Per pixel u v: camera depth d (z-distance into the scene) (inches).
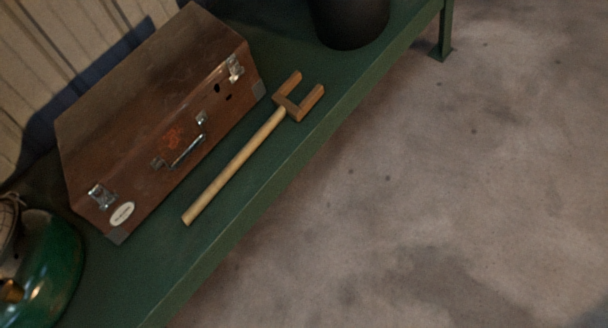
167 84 27.58
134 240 27.11
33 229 25.51
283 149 27.16
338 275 28.66
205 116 27.47
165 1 46.39
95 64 43.67
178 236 25.87
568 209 25.66
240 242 33.53
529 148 29.19
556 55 33.34
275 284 30.03
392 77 38.82
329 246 30.32
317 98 28.44
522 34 36.11
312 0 29.35
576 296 22.68
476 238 26.69
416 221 28.98
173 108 25.48
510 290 24.08
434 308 25.03
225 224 25.05
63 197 33.20
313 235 31.40
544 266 24.19
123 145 25.04
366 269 28.18
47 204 33.44
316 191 33.87
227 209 25.74
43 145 43.23
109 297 24.89
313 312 27.69
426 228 28.39
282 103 28.91
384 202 30.88
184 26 32.18
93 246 28.24
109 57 44.41
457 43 38.42
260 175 26.49
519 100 31.99
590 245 23.97
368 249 29.03
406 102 36.23
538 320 22.65
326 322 26.95
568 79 31.51
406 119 35.04
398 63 39.70
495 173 28.98
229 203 25.99
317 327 26.96
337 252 29.78
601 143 27.47
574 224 25.00
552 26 35.40
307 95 28.37
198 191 27.71
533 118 30.55
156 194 27.41
